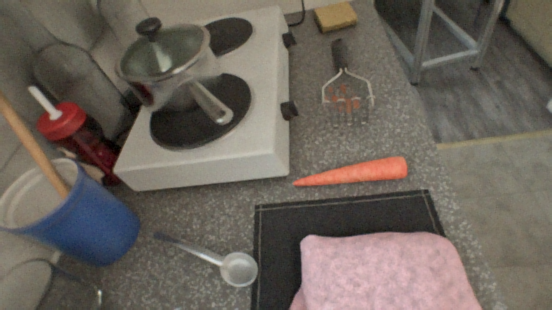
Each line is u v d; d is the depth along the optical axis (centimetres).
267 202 45.6
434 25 220.4
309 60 67.1
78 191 36.1
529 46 186.6
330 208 42.4
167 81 45.3
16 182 38.4
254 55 58.9
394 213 40.1
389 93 55.4
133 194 52.0
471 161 144.0
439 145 153.0
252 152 42.8
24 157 44.0
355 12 76.4
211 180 47.8
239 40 61.8
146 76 44.3
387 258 31.2
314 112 56.1
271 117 46.6
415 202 40.6
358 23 72.9
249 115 47.6
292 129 54.4
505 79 173.1
